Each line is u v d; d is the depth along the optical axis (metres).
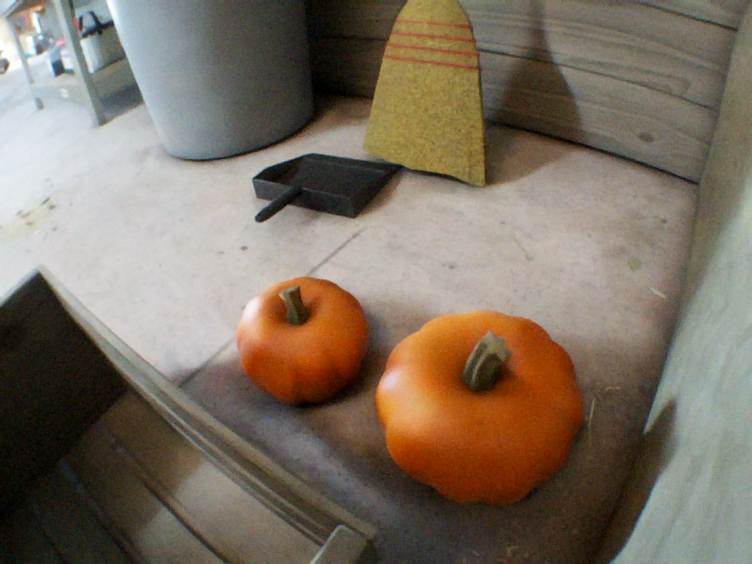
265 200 0.897
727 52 0.587
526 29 0.852
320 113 1.230
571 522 0.393
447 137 0.814
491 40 0.923
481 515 0.415
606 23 0.728
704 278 0.446
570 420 0.365
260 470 0.243
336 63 1.257
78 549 0.388
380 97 0.880
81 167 1.214
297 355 0.465
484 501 0.391
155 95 0.948
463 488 0.351
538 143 0.981
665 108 0.759
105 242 0.859
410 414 0.376
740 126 0.420
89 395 0.502
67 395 0.471
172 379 0.579
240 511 0.430
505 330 0.414
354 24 1.122
